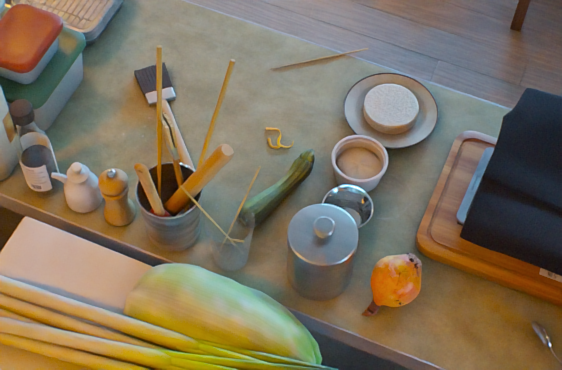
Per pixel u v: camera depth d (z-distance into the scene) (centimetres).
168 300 133.1
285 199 157.6
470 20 314.0
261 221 155.2
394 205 157.2
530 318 146.7
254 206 152.2
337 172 155.3
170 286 134.2
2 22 157.2
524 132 146.9
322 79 171.2
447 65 303.6
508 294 148.9
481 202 141.5
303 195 158.0
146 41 175.3
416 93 168.2
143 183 132.9
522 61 304.9
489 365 142.5
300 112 167.2
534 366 142.5
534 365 142.6
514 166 144.3
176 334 130.4
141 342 131.2
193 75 171.2
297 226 141.1
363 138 159.1
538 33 311.5
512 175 143.4
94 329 132.6
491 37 310.2
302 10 315.2
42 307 135.1
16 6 159.1
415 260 143.7
